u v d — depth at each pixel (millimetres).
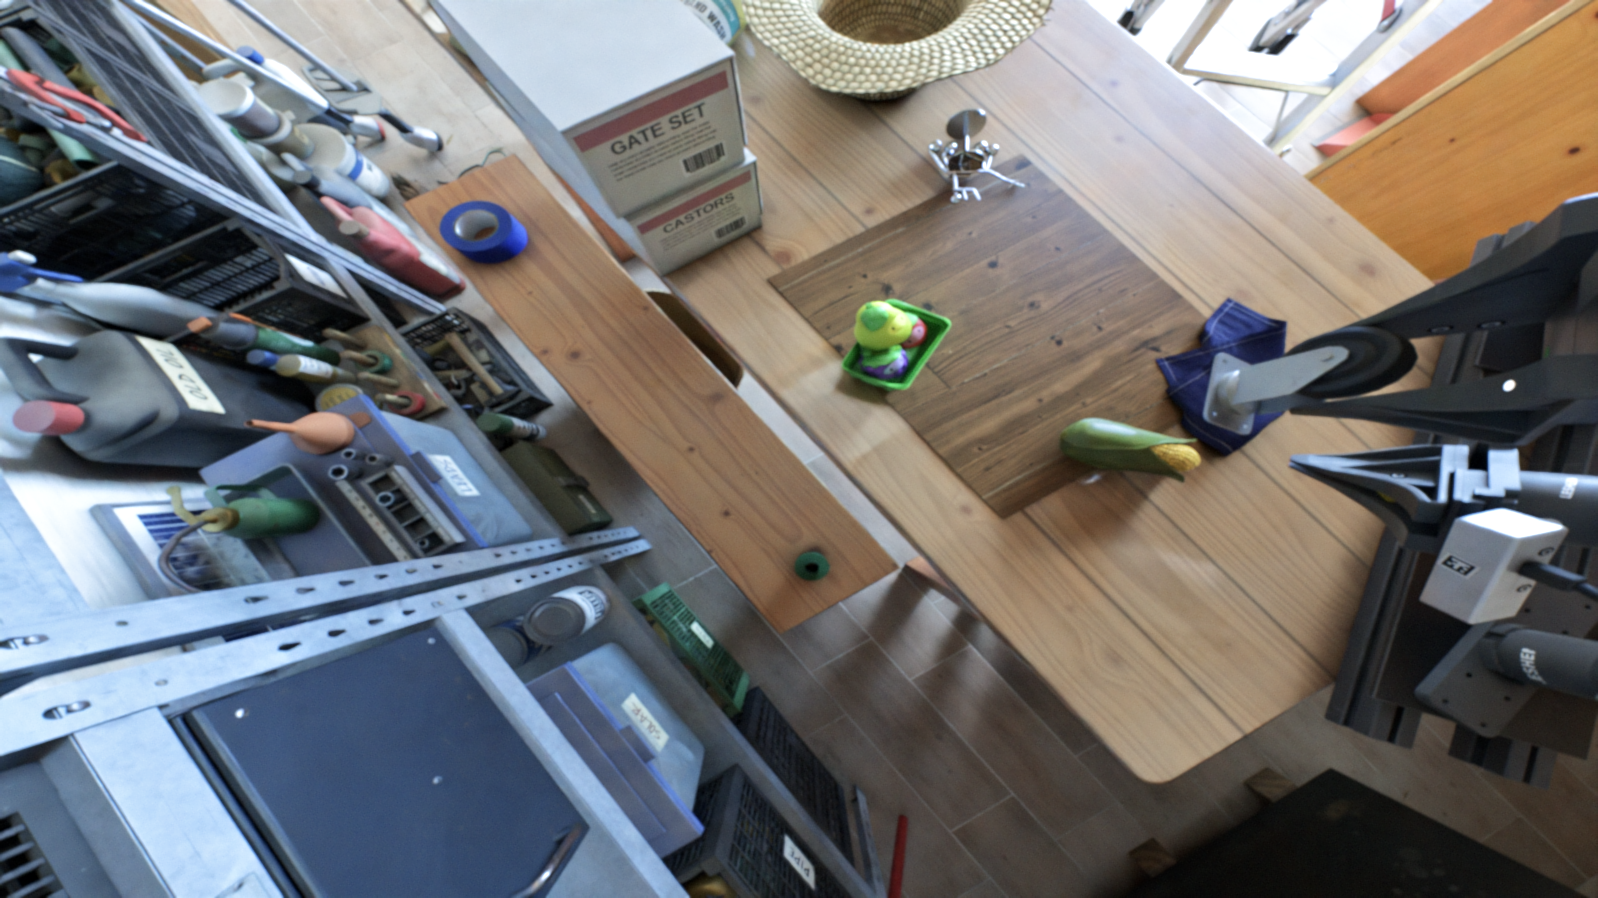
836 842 924
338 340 868
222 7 1517
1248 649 481
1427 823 918
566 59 342
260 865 276
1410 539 309
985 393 521
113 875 246
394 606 477
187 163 831
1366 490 350
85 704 265
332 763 348
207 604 349
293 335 842
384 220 1178
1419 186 936
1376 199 996
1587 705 427
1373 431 514
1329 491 504
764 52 591
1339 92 1118
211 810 276
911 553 1244
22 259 686
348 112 1167
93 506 645
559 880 479
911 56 482
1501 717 417
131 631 304
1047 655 481
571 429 1300
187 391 690
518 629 788
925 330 485
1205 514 501
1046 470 507
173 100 969
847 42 488
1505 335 481
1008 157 567
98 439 625
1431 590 285
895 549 1245
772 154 569
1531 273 187
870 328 429
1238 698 474
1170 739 468
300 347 852
